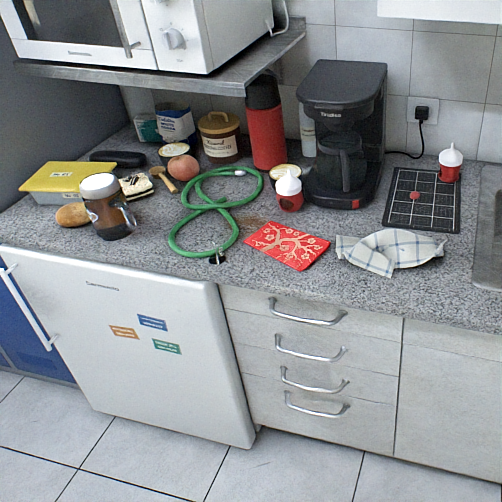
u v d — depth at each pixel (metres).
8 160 1.245
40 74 1.136
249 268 1.062
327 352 1.184
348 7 1.263
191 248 1.117
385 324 1.070
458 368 1.097
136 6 0.972
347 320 1.094
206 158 1.451
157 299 1.155
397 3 0.935
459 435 1.255
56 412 1.670
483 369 1.078
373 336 1.105
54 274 1.201
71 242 1.137
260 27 1.231
